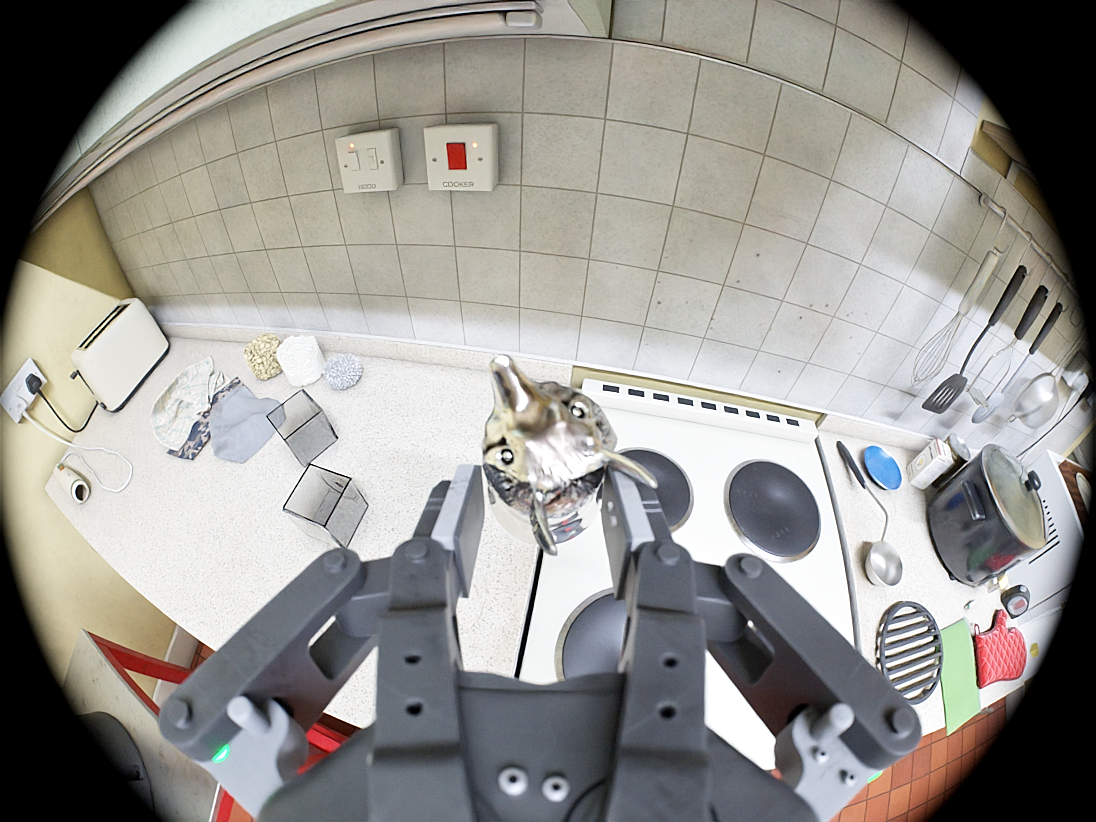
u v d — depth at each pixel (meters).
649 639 0.055
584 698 0.051
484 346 0.680
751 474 0.593
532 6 0.145
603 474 0.122
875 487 0.578
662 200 0.433
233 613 0.395
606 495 0.118
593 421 0.117
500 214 0.487
